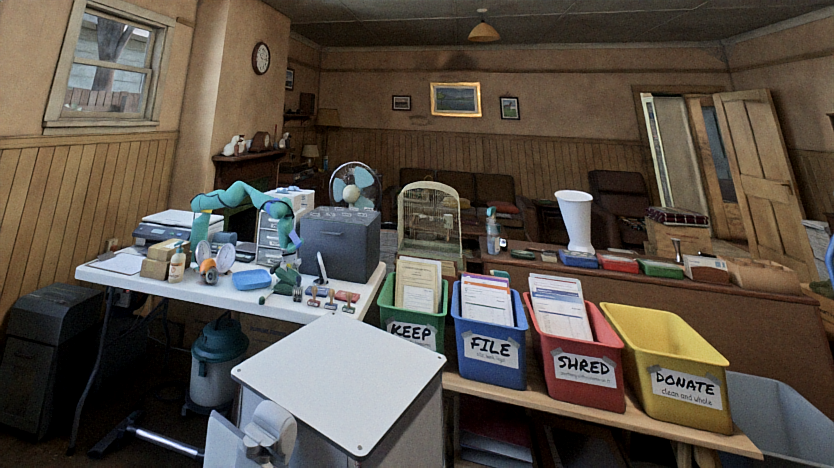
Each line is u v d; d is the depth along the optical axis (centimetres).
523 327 152.2
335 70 682.0
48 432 185.6
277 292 177.2
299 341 117.0
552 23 474.0
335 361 108.1
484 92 604.4
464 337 156.1
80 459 173.8
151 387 220.6
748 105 466.5
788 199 415.9
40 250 223.3
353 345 116.0
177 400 211.4
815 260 382.7
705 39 528.0
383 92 648.2
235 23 371.9
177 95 339.8
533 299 179.1
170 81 332.5
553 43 590.2
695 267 200.6
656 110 638.4
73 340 199.5
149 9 313.7
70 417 197.2
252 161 382.1
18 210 213.4
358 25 520.9
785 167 418.1
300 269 201.1
